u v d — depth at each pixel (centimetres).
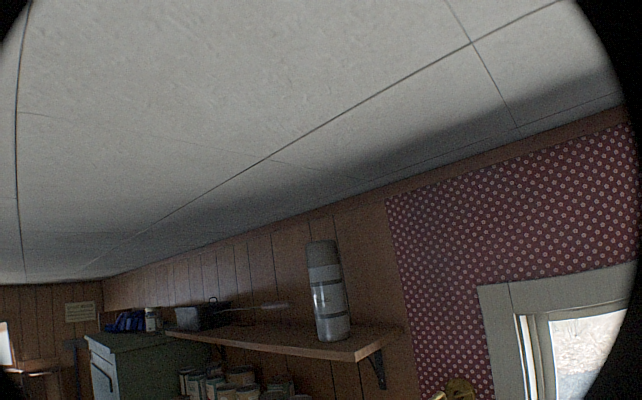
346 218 86.4
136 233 91.4
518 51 28.5
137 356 112.3
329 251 71.3
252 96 31.1
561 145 51.4
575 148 49.6
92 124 30.7
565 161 50.9
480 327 59.9
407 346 71.1
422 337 68.7
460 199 64.9
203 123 34.8
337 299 69.0
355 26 23.5
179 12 19.5
